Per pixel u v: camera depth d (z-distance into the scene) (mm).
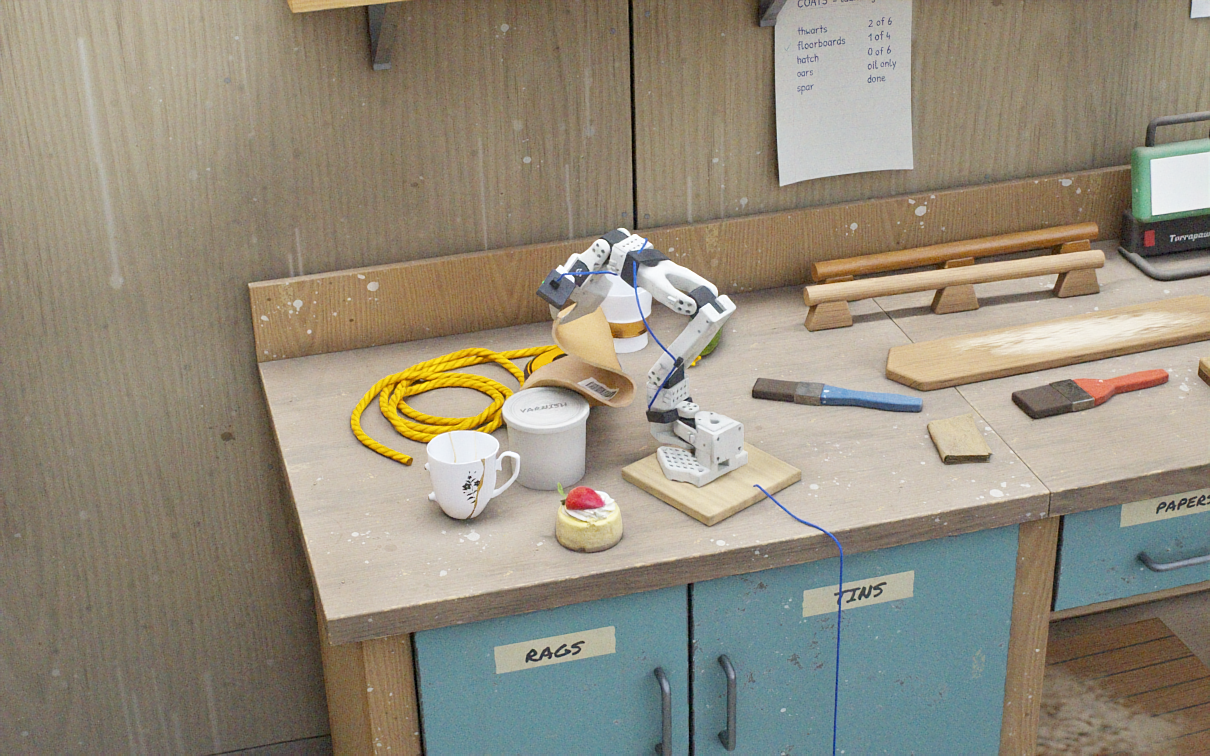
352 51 2656
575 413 2455
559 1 2704
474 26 2687
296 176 2714
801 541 2370
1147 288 2947
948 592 2506
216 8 2579
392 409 2624
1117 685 3162
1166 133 3070
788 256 2959
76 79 2569
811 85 2856
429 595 2274
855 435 2578
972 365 2704
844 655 2506
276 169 2701
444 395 2703
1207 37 3012
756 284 2965
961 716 2609
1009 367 2702
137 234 2688
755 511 2419
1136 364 2733
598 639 2388
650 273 2399
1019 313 2883
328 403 2691
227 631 3010
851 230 2968
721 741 2497
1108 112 3024
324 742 3153
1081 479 2464
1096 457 2511
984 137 2983
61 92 2571
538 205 2833
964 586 2509
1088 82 2990
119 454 2828
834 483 2472
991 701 2612
